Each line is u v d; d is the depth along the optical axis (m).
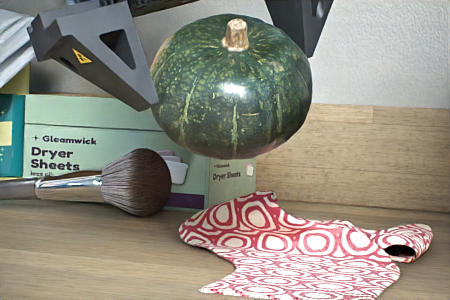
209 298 0.412
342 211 0.820
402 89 0.872
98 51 0.408
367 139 0.867
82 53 0.414
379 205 0.865
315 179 0.884
